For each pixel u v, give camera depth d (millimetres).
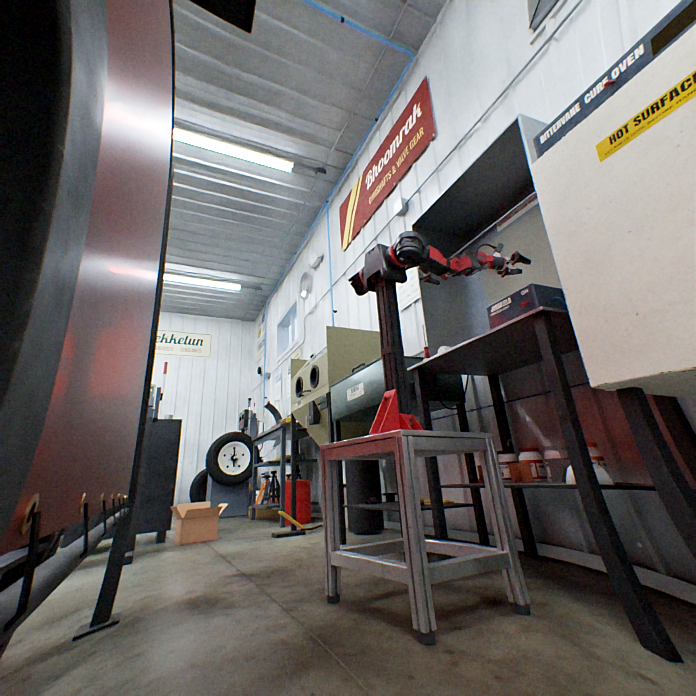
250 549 2452
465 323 2271
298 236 5659
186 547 2765
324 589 1442
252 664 929
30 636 1495
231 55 3336
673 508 995
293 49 3307
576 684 874
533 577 1528
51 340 124
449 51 3004
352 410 2405
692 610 1431
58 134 122
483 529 1997
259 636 1067
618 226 1080
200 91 3601
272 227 5467
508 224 2225
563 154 1254
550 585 1439
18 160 115
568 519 1815
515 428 2095
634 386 1070
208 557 2286
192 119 3857
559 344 1708
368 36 3251
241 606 1322
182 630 1185
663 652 1058
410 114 3351
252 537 3018
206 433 7428
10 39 126
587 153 1186
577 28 2094
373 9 3098
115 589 1396
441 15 3131
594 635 1088
